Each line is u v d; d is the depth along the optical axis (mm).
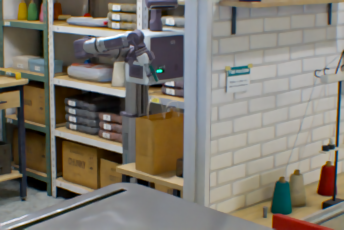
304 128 3818
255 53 3472
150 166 3719
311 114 3848
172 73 4497
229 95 3389
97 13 6276
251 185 3589
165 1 4367
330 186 3714
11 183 6638
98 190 2299
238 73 3398
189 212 2225
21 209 5979
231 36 3348
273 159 3681
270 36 3531
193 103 3328
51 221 2067
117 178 5765
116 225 2090
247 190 3574
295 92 3723
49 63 6070
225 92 3368
